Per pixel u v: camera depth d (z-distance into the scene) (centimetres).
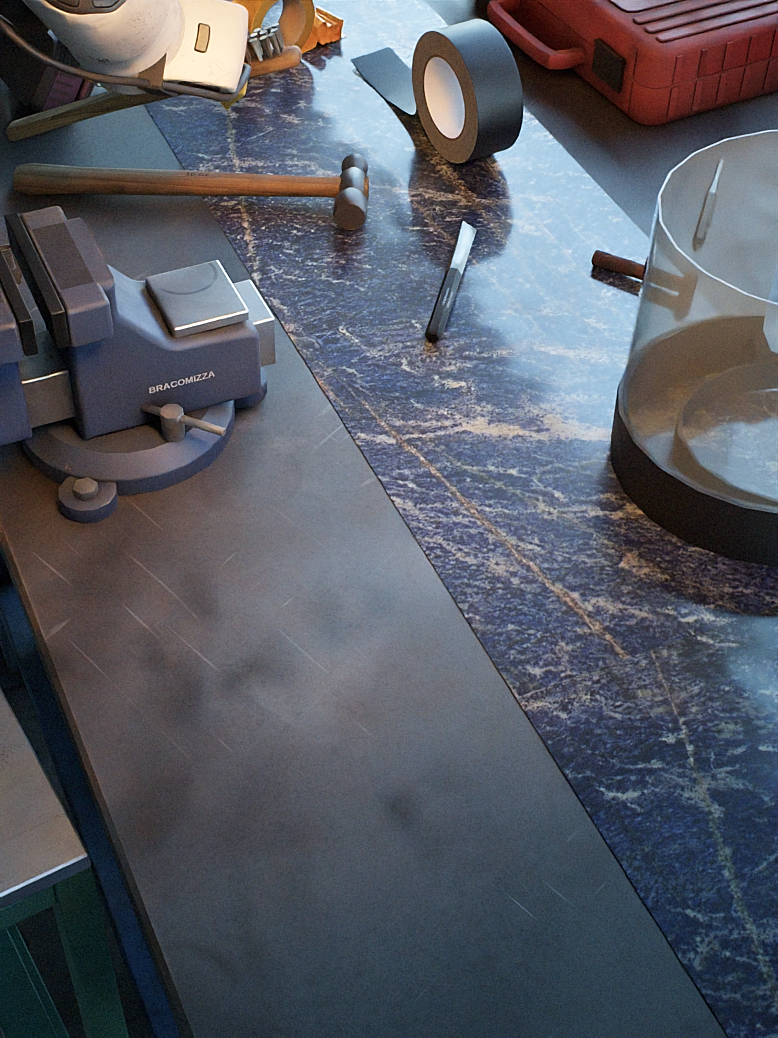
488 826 98.1
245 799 99.1
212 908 93.6
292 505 117.7
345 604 110.8
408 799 99.4
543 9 163.9
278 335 131.9
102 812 98.6
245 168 149.4
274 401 125.9
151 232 141.9
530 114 157.4
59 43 124.0
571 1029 88.7
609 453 122.4
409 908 93.9
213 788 99.6
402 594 111.6
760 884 95.5
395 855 96.4
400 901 94.2
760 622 110.4
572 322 133.8
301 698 104.8
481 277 138.1
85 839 183.5
